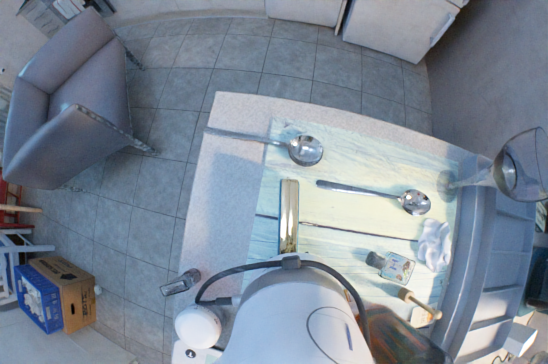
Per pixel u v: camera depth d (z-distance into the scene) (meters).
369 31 1.112
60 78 0.850
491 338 0.269
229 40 1.365
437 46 1.082
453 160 0.329
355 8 0.964
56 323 0.861
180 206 1.262
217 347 0.319
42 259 1.060
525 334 0.186
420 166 0.328
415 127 1.239
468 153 0.328
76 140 0.740
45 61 0.706
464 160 0.320
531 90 0.362
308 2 1.074
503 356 0.251
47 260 1.091
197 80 1.341
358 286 0.315
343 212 0.328
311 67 1.311
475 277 0.292
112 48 0.937
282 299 0.116
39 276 0.881
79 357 0.831
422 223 0.319
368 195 0.318
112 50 0.935
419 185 0.325
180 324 0.267
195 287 0.331
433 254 0.309
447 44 0.956
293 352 0.076
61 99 0.851
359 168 0.334
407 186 0.327
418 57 1.159
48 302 0.786
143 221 1.265
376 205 0.327
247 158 0.348
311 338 0.083
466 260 0.271
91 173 1.322
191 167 1.282
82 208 1.301
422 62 1.285
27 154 0.603
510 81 0.485
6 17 0.534
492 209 0.286
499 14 0.398
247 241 0.335
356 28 1.124
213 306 0.309
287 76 1.312
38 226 1.317
